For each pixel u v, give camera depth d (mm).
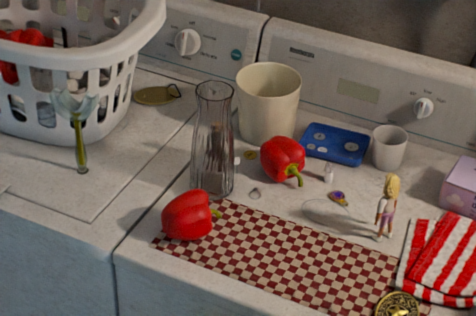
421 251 1459
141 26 1566
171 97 1813
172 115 1769
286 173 1588
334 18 1979
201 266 1432
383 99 1717
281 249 1467
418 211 1552
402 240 1492
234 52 1823
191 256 1450
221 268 1429
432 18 1868
